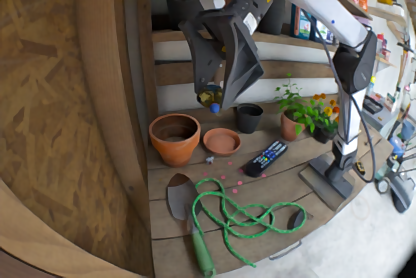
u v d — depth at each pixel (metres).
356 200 0.885
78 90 0.332
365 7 0.420
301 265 0.607
